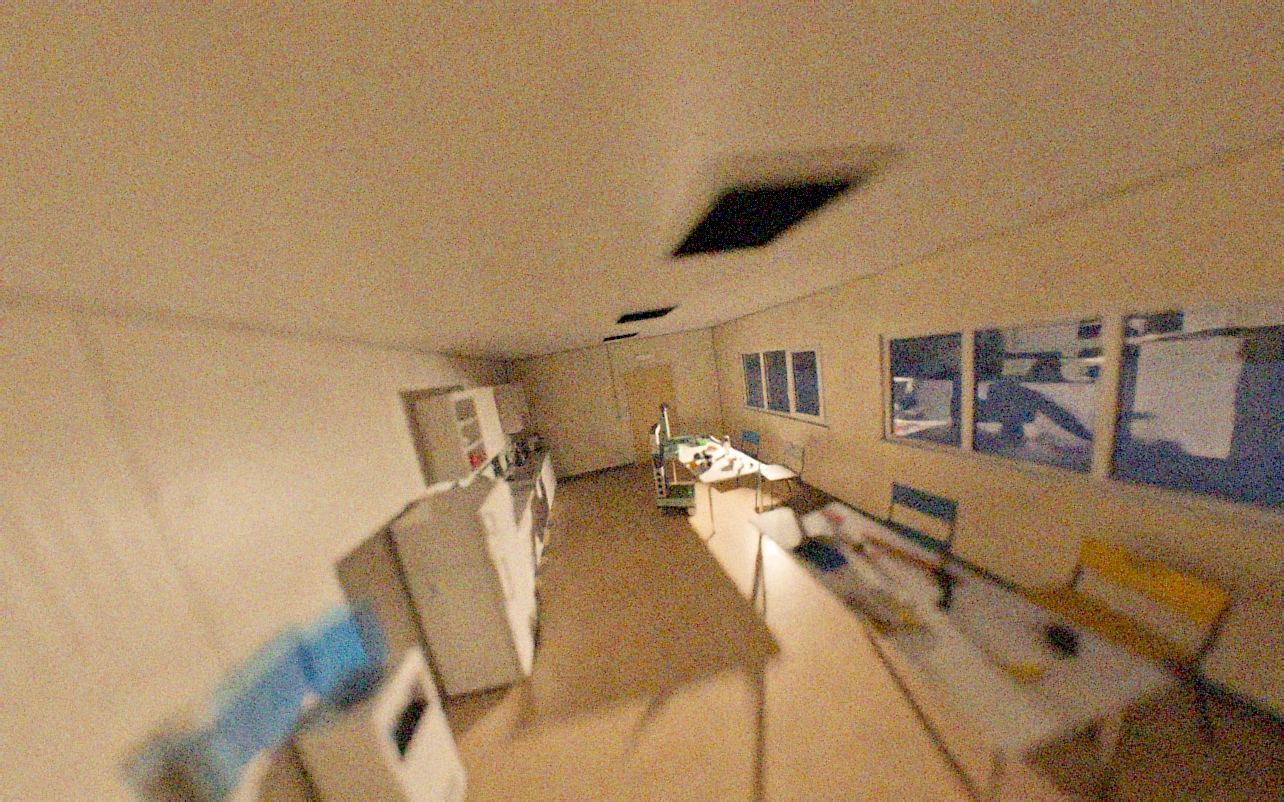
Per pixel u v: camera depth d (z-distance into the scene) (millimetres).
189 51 291
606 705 1711
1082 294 1406
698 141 581
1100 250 1329
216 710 830
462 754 1566
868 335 2606
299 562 1169
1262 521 1067
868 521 1966
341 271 848
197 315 938
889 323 2401
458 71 370
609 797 1311
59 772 569
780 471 3528
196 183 451
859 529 1906
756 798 1226
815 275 2184
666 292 1969
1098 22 426
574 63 387
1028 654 1032
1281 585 1039
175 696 757
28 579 583
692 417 5870
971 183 960
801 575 2422
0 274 552
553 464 5650
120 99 318
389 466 1835
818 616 2028
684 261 1361
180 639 791
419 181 555
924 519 2384
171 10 259
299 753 1015
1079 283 1409
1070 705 873
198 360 958
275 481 1140
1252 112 748
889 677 1575
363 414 1694
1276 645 1061
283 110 372
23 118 313
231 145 403
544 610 2546
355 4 284
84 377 710
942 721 1347
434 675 1836
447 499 2002
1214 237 1062
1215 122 775
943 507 1943
